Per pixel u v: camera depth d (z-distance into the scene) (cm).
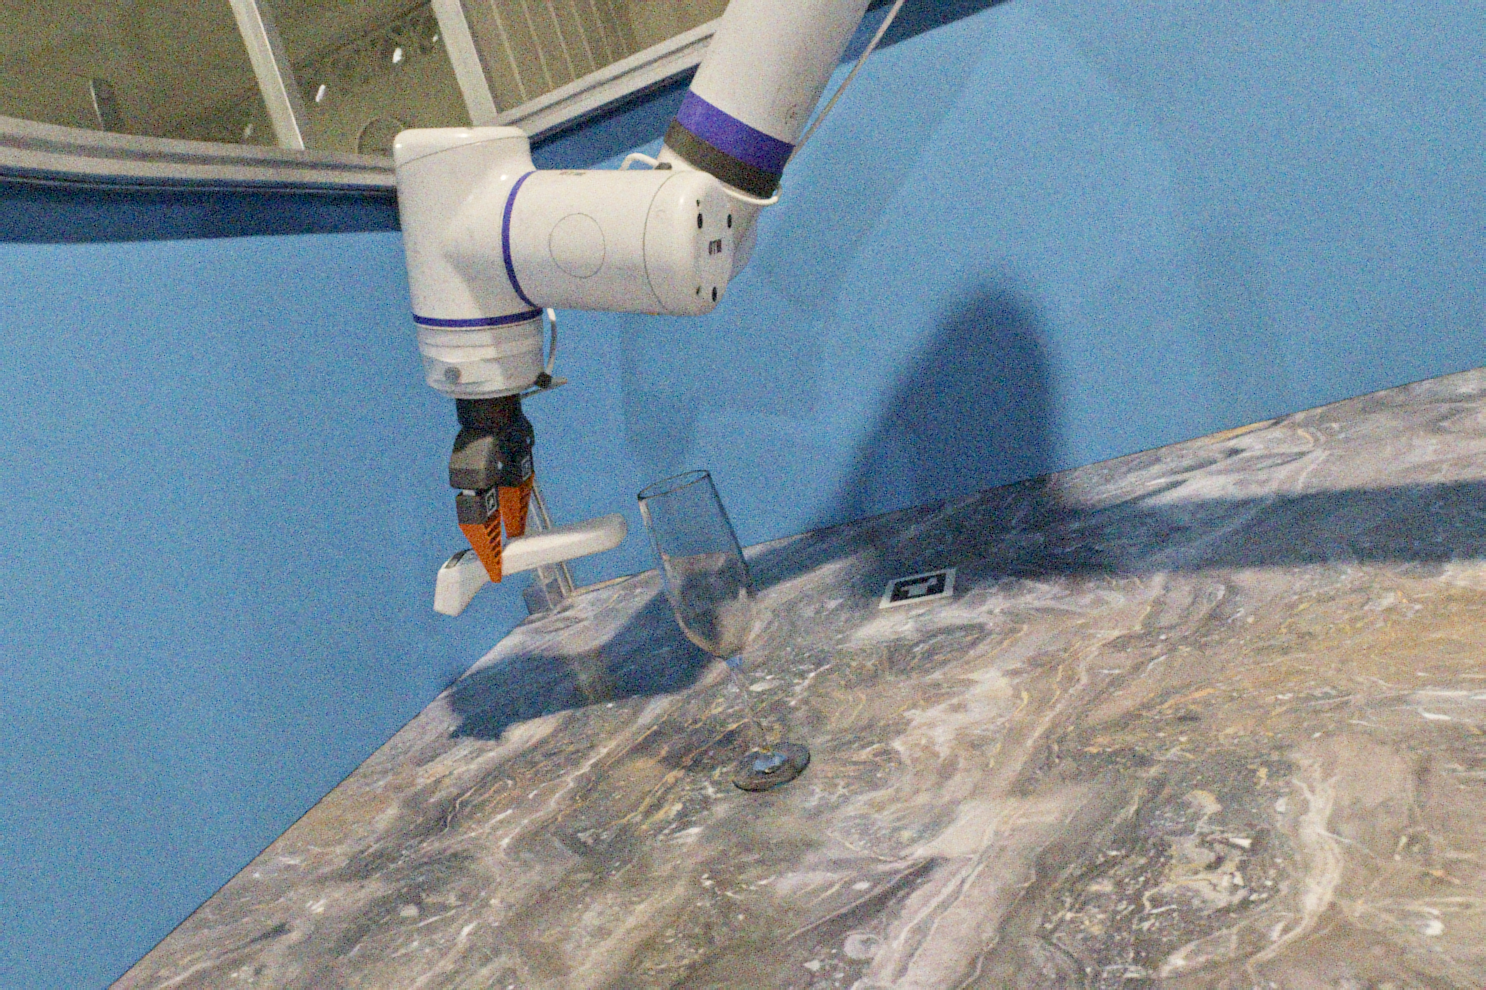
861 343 111.7
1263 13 92.4
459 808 73.0
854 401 113.6
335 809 80.3
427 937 55.9
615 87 108.1
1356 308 96.6
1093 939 39.0
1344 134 93.1
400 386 111.2
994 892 44.3
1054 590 76.9
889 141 105.4
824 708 69.6
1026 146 101.7
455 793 76.0
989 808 51.1
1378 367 97.4
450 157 62.6
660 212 58.9
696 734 72.4
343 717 89.0
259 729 79.2
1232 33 93.6
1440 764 42.6
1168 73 96.1
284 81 132.3
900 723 63.7
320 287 102.3
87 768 64.4
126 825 65.8
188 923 67.4
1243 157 96.1
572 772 73.0
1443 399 89.0
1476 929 35.3
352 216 110.9
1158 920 38.8
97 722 65.8
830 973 42.5
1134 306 102.7
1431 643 51.5
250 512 85.0
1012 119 101.4
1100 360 105.1
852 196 107.9
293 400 94.0
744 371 116.4
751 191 72.7
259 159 92.3
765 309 113.8
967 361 109.0
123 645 69.2
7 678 61.4
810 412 115.4
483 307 66.4
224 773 74.6
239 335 89.2
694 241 59.2
